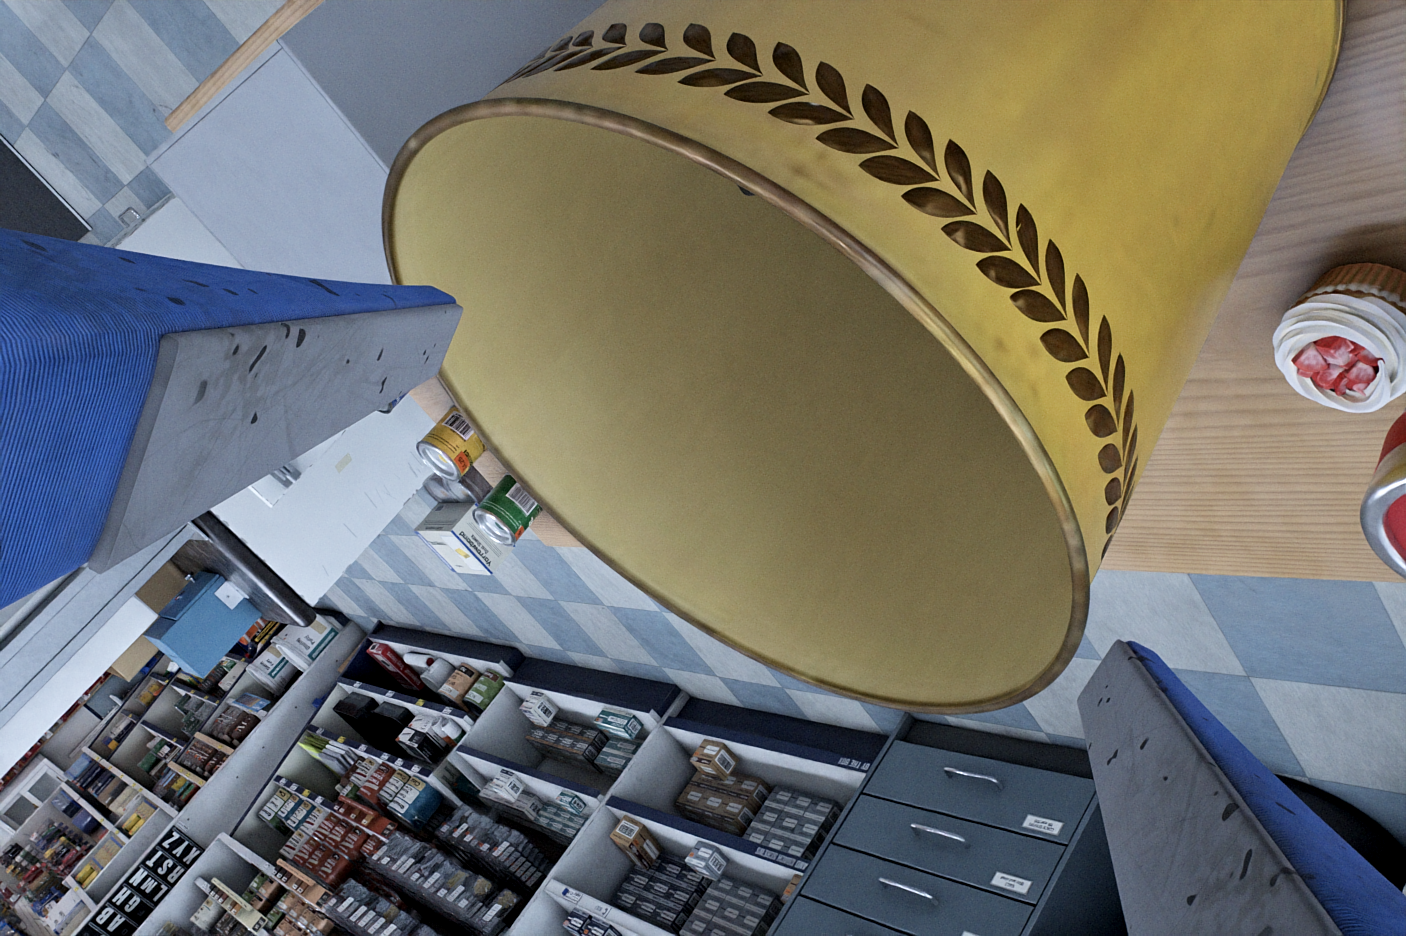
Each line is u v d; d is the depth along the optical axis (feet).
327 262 2.491
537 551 12.927
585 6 2.298
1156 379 1.371
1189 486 2.591
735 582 1.996
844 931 9.235
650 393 2.063
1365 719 7.017
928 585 1.876
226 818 19.451
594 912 11.726
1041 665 1.483
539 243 1.882
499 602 15.049
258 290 0.304
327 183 2.238
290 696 20.027
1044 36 1.294
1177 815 0.318
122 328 0.235
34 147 12.714
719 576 2.002
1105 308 1.262
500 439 1.926
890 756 10.291
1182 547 2.750
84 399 0.228
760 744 12.042
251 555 7.850
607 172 1.934
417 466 8.500
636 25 1.315
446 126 1.325
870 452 2.082
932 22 1.263
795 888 9.849
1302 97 1.637
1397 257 1.931
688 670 12.938
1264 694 7.399
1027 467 1.916
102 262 0.261
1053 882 8.426
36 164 13.060
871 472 2.061
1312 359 1.961
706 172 2.096
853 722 11.394
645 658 13.449
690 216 2.091
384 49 2.068
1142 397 1.343
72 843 23.528
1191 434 2.475
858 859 9.673
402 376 0.399
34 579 0.244
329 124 2.076
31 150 12.832
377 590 18.133
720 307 2.131
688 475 2.059
